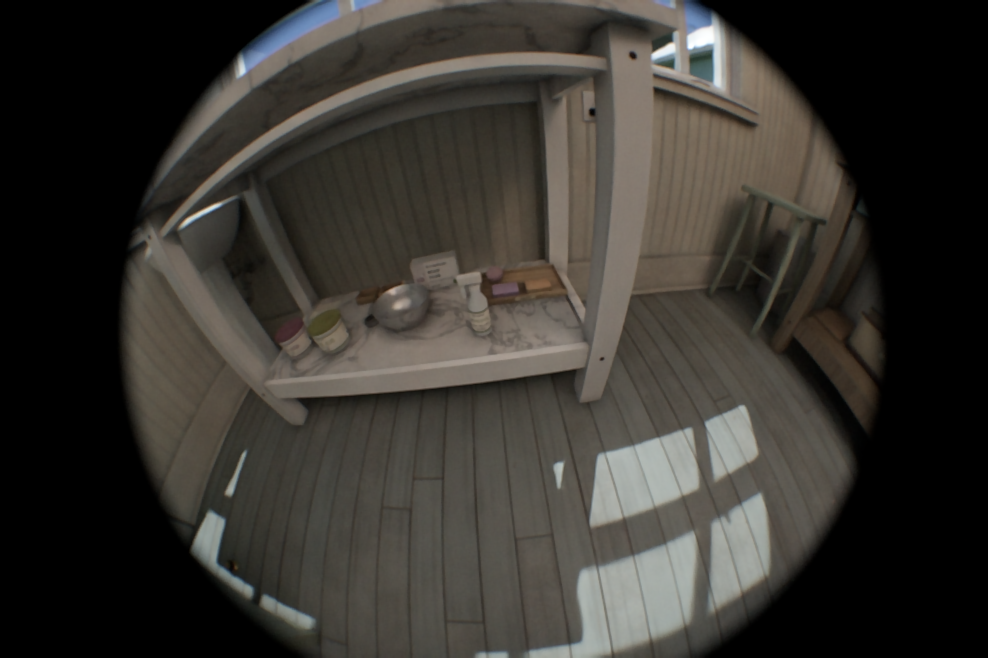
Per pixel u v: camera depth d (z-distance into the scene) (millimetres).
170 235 237
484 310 584
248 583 256
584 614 299
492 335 633
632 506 473
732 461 475
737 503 385
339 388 599
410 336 666
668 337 872
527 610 325
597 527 453
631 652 199
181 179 181
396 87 218
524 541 453
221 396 692
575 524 468
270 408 788
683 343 837
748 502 373
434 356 598
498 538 464
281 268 741
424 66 198
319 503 516
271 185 607
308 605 275
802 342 555
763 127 506
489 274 792
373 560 412
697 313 954
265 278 858
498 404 754
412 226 839
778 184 679
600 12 130
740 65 340
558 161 635
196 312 352
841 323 476
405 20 131
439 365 574
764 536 285
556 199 717
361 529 473
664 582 310
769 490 367
